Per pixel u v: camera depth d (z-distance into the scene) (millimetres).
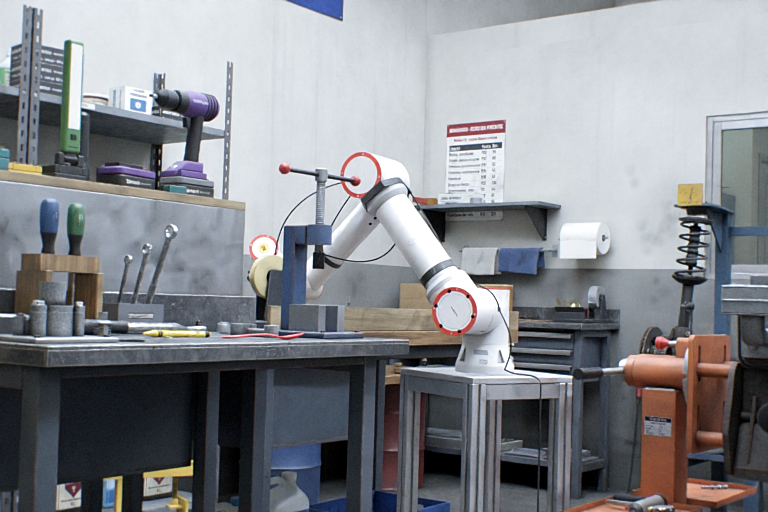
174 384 2405
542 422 6031
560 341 5543
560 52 6079
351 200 6046
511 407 6156
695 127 5578
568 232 5769
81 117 2224
